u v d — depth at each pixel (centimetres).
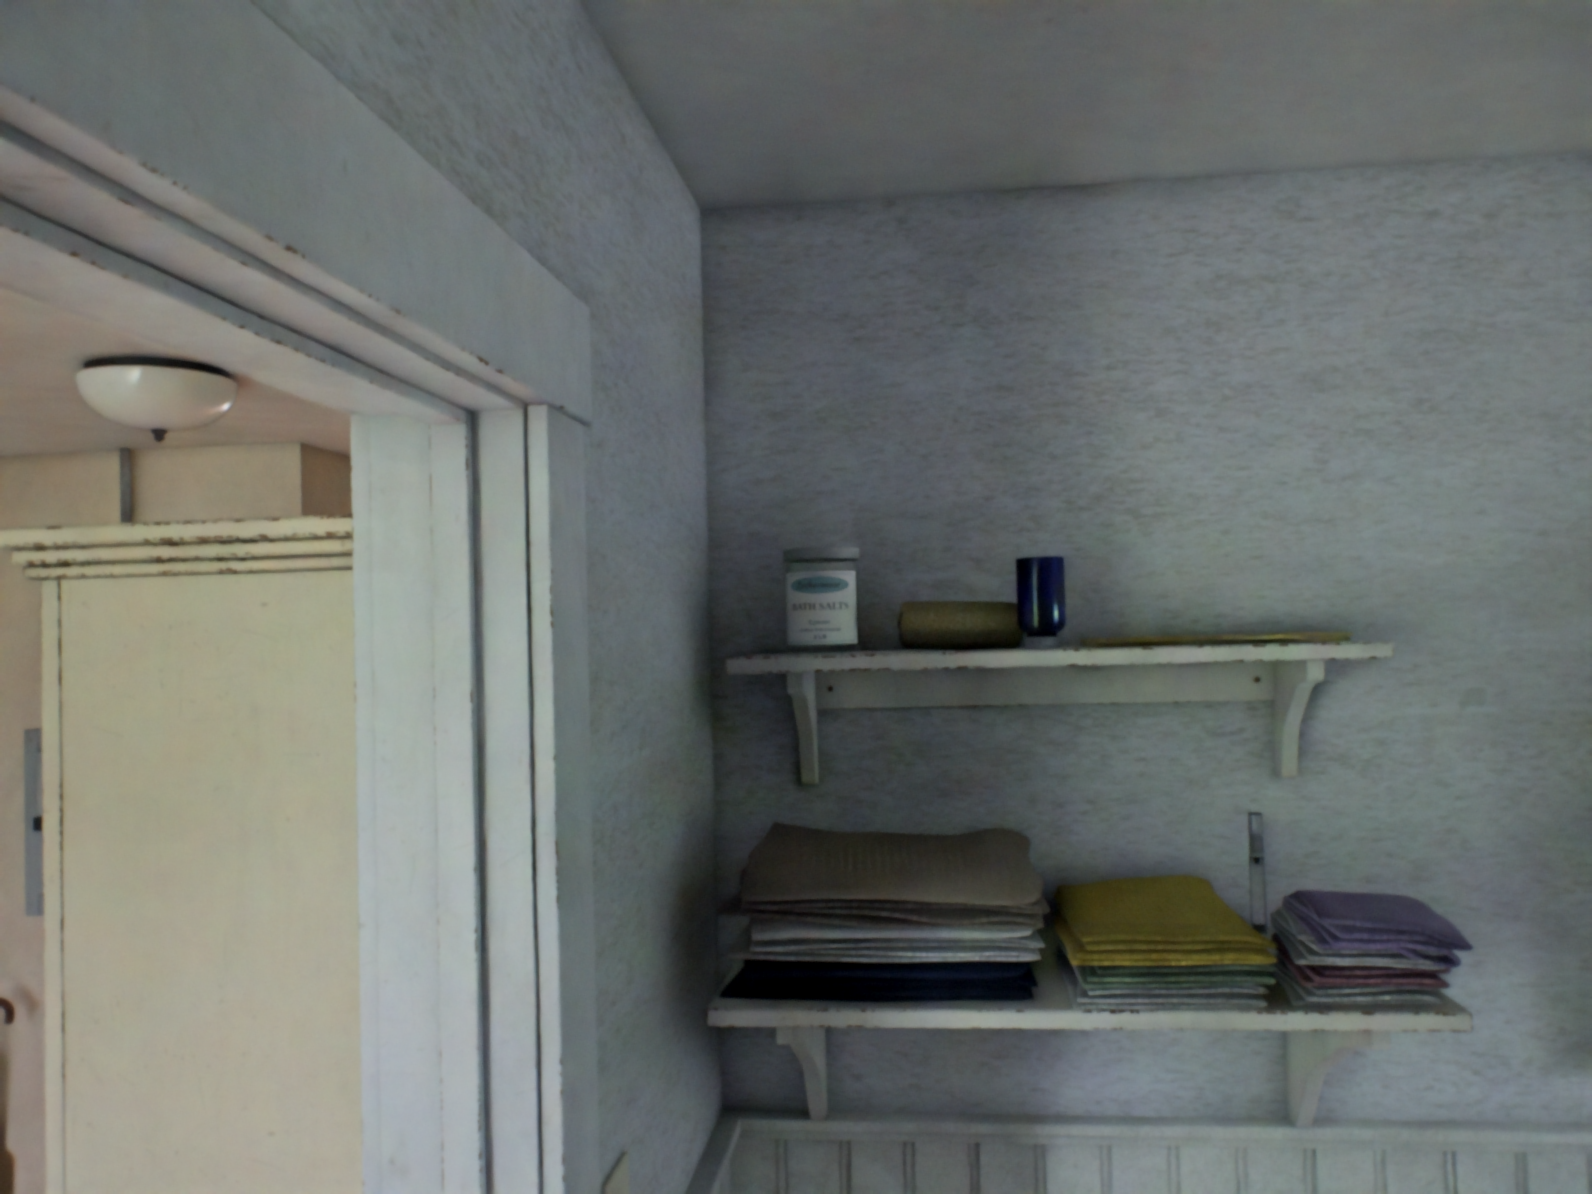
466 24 83.5
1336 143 149.8
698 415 161.8
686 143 144.4
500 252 82.3
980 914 129.0
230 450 353.4
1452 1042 153.9
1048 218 162.1
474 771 91.2
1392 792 155.5
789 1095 162.6
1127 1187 156.6
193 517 354.1
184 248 53.0
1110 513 160.2
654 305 137.9
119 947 119.2
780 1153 161.5
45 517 359.1
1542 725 153.8
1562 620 153.8
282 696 118.1
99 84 42.8
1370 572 156.5
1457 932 125.1
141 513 355.9
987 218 163.0
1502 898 153.7
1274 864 156.8
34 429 319.5
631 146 129.3
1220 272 159.5
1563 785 153.3
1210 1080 156.9
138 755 119.6
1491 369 155.6
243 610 118.8
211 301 59.6
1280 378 158.3
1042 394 161.6
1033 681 159.2
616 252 121.8
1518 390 155.2
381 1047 92.3
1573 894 152.8
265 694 118.3
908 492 163.1
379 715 93.0
